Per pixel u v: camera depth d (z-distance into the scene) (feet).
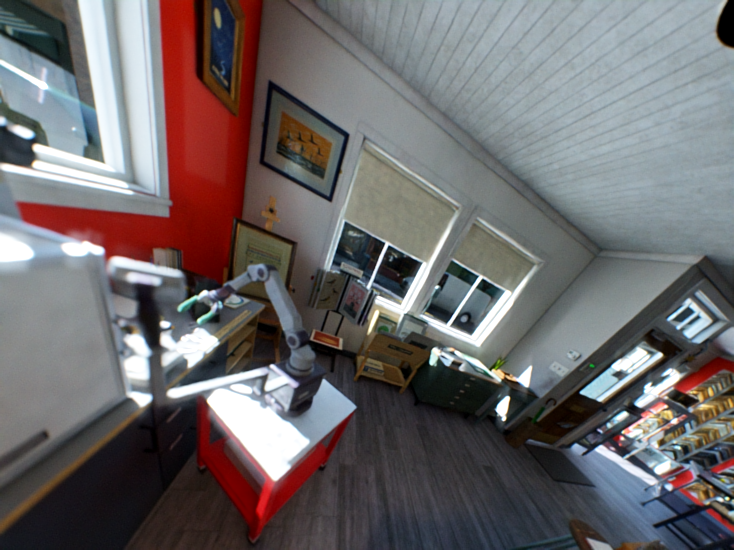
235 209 5.823
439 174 6.291
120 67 2.727
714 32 2.418
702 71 2.732
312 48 4.750
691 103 3.070
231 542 3.175
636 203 5.258
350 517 4.149
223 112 4.283
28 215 2.181
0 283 1.015
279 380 2.569
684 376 13.555
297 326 2.689
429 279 7.975
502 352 10.566
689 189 4.275
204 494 3.501
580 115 3.954
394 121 5.554
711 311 7.268
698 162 3.746
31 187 2.112
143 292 1.100
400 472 5.545
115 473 1.979
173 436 2.805
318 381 3.070
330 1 4.207
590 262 8.430
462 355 9.381
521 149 5.407
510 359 10.426
